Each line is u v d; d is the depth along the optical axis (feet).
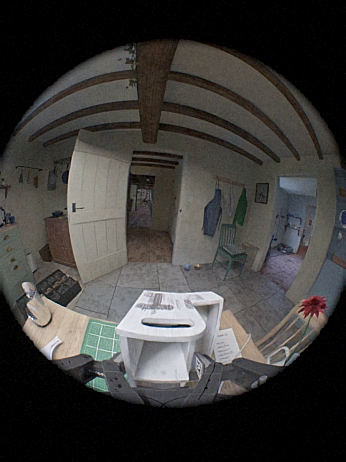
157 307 0.332
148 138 4.163
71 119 1.764
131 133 4.355
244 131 3.030
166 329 0.193
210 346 0.313
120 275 4.829
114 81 0.986
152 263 6.419
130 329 0.169
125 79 1.034
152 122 2.902
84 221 3.361
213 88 1.273
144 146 4.693
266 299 3.227
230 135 3.819
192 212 5.959
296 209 8.198
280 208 9.207
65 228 3.654
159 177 11.931
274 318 2.004
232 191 5.877
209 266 6.568
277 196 4.689
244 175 6.059
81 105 1.453
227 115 2.508
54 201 4.159
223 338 0.681
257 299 3.393
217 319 0.371
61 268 3.693
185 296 0.482
